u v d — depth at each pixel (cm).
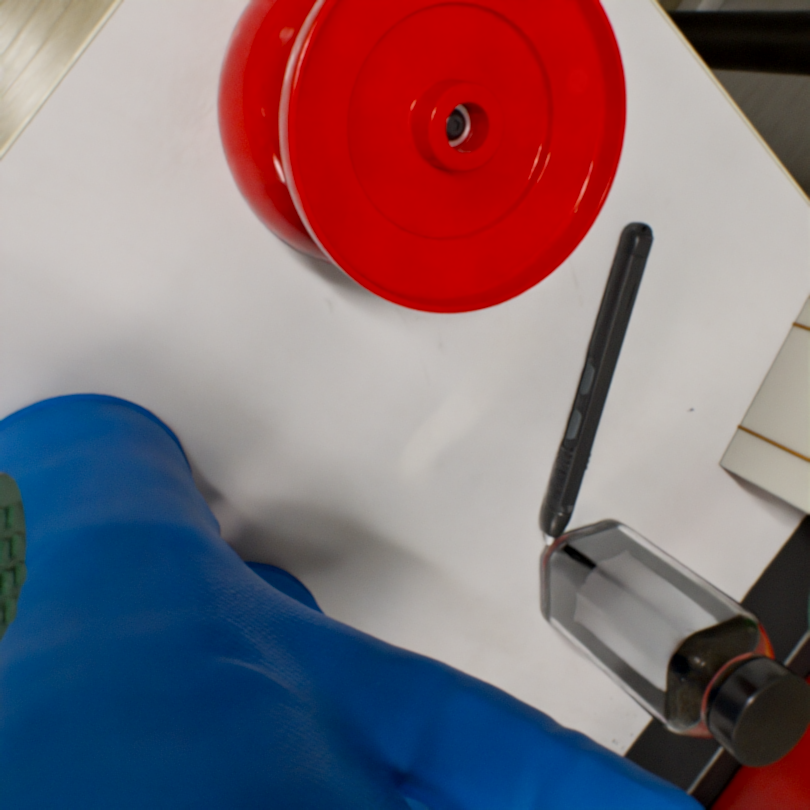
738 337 45.1
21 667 21.9
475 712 22.3
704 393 45.3
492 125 29.7
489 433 41.3
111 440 31.2
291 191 28.4
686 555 47.9
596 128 32.0
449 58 29.7
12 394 33.2
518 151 31.6
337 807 18.6
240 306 35.4
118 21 31.1
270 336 36.2
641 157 40.2
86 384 34.0
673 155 40.8
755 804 46.2
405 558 41.4
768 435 45.3
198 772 18.6
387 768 21.8
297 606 26.1
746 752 35.5
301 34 27.2
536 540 44.0
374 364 38.2
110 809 17.5
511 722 22.0
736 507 48.3
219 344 35.5
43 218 31.9
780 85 110.3
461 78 30.1
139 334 34.3
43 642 22.6
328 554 39.9
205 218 34.0
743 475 45.6
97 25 30.9
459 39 29.7
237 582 25.9
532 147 31.7
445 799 21.9
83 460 29.6
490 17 29.9
